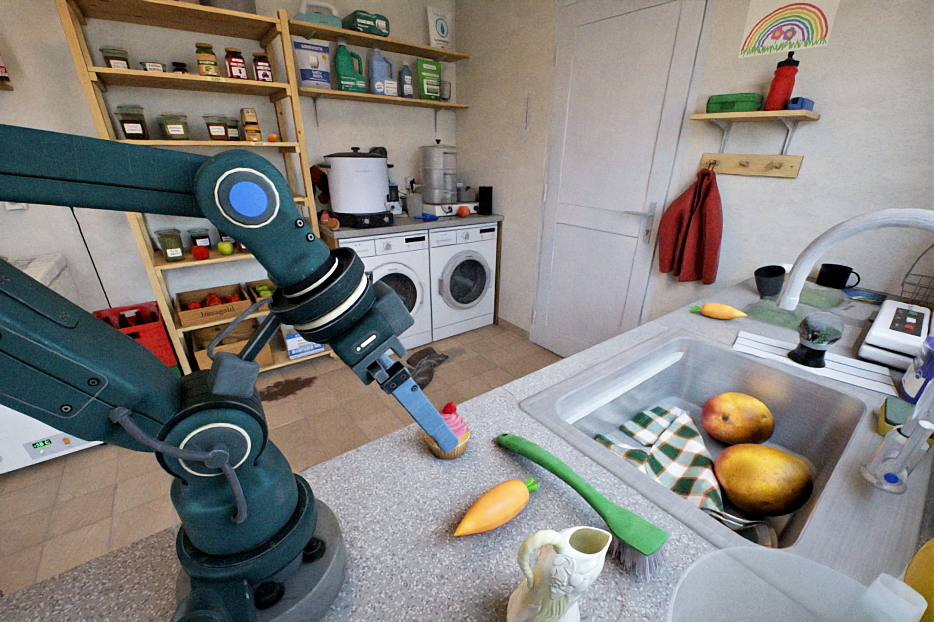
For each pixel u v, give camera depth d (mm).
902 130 1197
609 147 2033
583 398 744
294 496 340
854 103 1269
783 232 1529
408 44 2348
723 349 893
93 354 219
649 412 933
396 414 2097
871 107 1239
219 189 194
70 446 1687
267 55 1884
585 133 2124
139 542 418
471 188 2931
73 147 187
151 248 2070
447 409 538
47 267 1590
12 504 1480
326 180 2372
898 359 799
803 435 797
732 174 1618
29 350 195
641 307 2123
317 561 359
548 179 2402
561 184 2345
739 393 822
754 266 1643
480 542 433
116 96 1817
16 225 1760
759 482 619
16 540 1340
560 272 2537
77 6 1476
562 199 2369
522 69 2347
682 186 1793
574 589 298
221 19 1719
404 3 2456
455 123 2989
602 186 2127
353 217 2179
